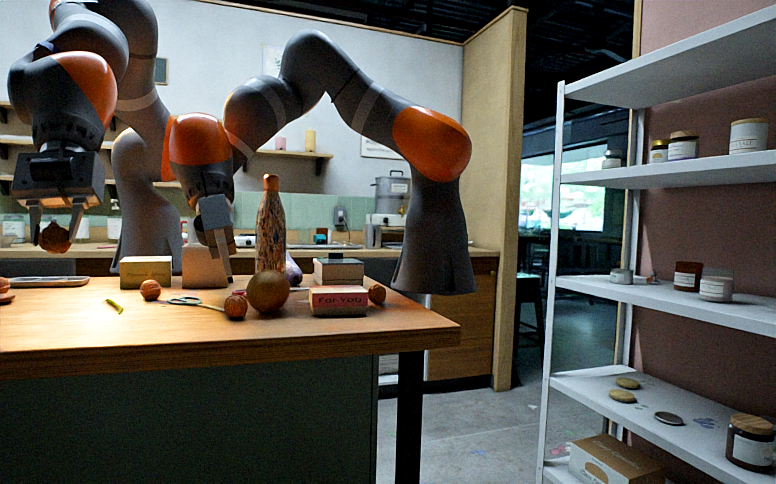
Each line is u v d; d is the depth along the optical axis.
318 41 1.034
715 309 1.067
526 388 2.874
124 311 0.787
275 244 1.022
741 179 1.241
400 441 0.813
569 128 9.661
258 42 2.767
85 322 0.700
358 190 3.064
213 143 0.857
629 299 1.294
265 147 2.833
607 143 8.620
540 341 3.171
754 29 0.976
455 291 1.058
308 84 1.086
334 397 1.073
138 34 1.006
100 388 0.899
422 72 3.156
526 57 7.574
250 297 0.791
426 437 2.196
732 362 1.401
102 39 0.823
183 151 0.836
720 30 1.031
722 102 1.433
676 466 1.585
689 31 1.542
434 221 1.076
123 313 0.771
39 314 0.740
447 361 2.730
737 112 1.388
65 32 0.788
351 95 1.068
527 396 2.741
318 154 2.791
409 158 1.073
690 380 1.540
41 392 0.863
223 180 0.843
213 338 0.639
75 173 0.655
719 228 1.446
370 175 3.084
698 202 1.517
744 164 0.983
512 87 2.667
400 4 5.808
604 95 1.552
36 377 0.558
